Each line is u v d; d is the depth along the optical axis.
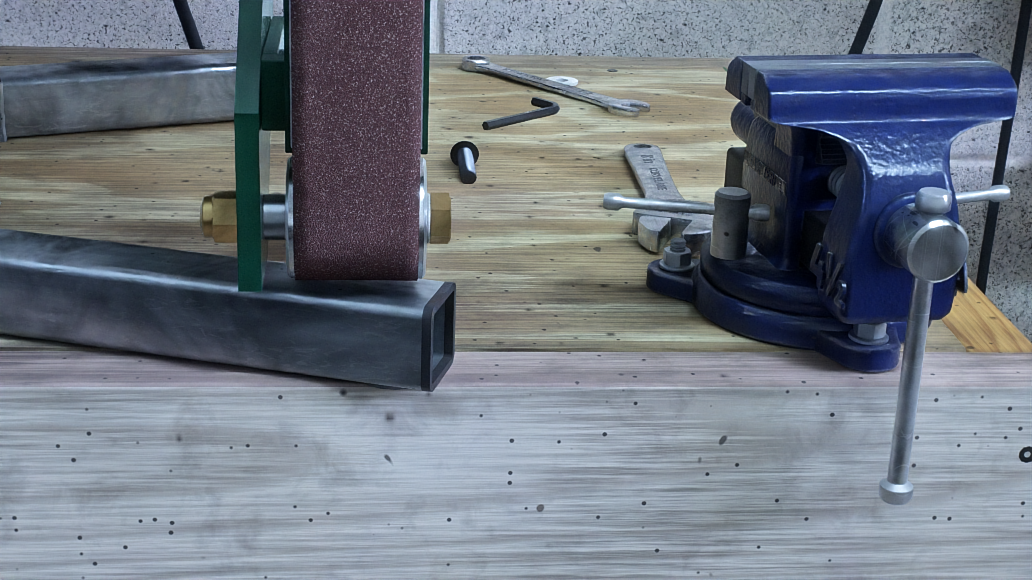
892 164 0.696
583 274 0.842
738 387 0.722
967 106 0.714
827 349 0.747
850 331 0.746
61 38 1.458
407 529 0.733
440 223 0.691
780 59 0.729
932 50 1.525
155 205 0.922
